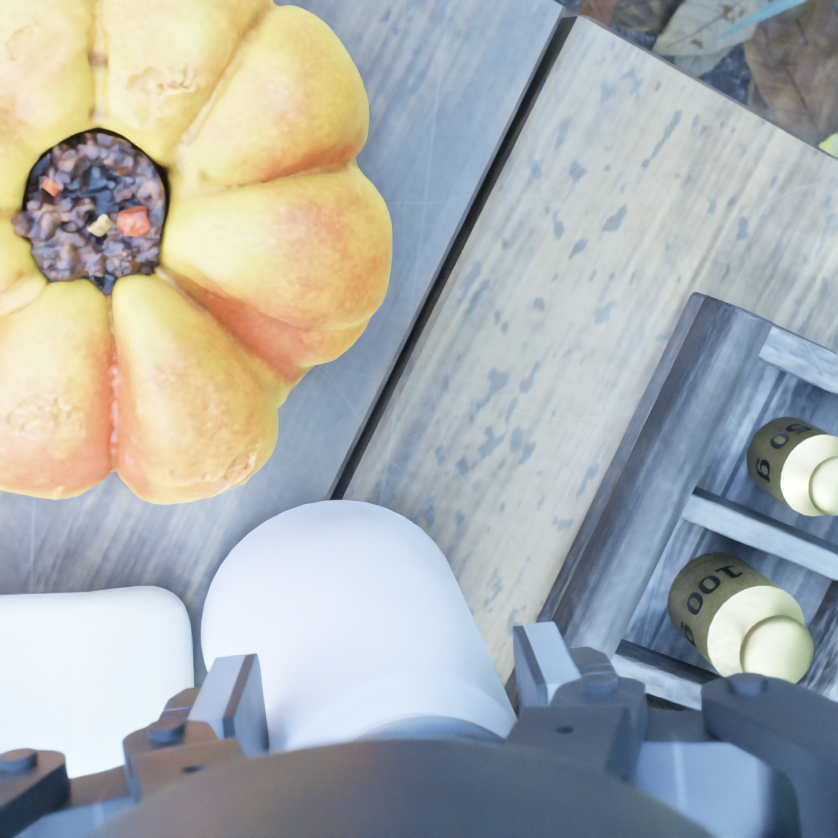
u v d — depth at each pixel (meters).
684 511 0.290
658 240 0.300
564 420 0.305
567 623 0.299
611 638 0.291
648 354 0.306
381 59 0.279
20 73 0.231
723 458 0.307
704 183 0.299
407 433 0.298
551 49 0.294
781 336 0.285
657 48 1.080
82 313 0.244
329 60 0.248
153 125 0.239
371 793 0.083
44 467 0.253
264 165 0.245
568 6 1.067
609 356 0.304
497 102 0.286
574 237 0.296
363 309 0.261
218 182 0.248
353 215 0.254
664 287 0.303
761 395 0.305
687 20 1.056
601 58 0.288
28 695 0.274
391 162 0.284
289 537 0.278
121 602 0.274
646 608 0.311
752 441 0.306
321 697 0.221
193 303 0.258
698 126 0.296
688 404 0.285
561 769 0.092
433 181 0.287
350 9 0.275
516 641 0.217
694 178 0.298
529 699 0.202
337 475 0.298
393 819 0.079
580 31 0.286
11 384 0.244
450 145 0.286
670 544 0.309
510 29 0.283
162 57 0.235
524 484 0.307
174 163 0.248
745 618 0.288
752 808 0.171
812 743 0.154
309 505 0.290
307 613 0.247
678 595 0.306
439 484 0.303
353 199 0.255
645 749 0.174
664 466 0.285
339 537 0.273
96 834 0.092
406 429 0.298
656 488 0.285
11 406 0.245
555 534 0.311
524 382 0.301
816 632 0.317
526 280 0.296
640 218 0.298
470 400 0.300
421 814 0.080
